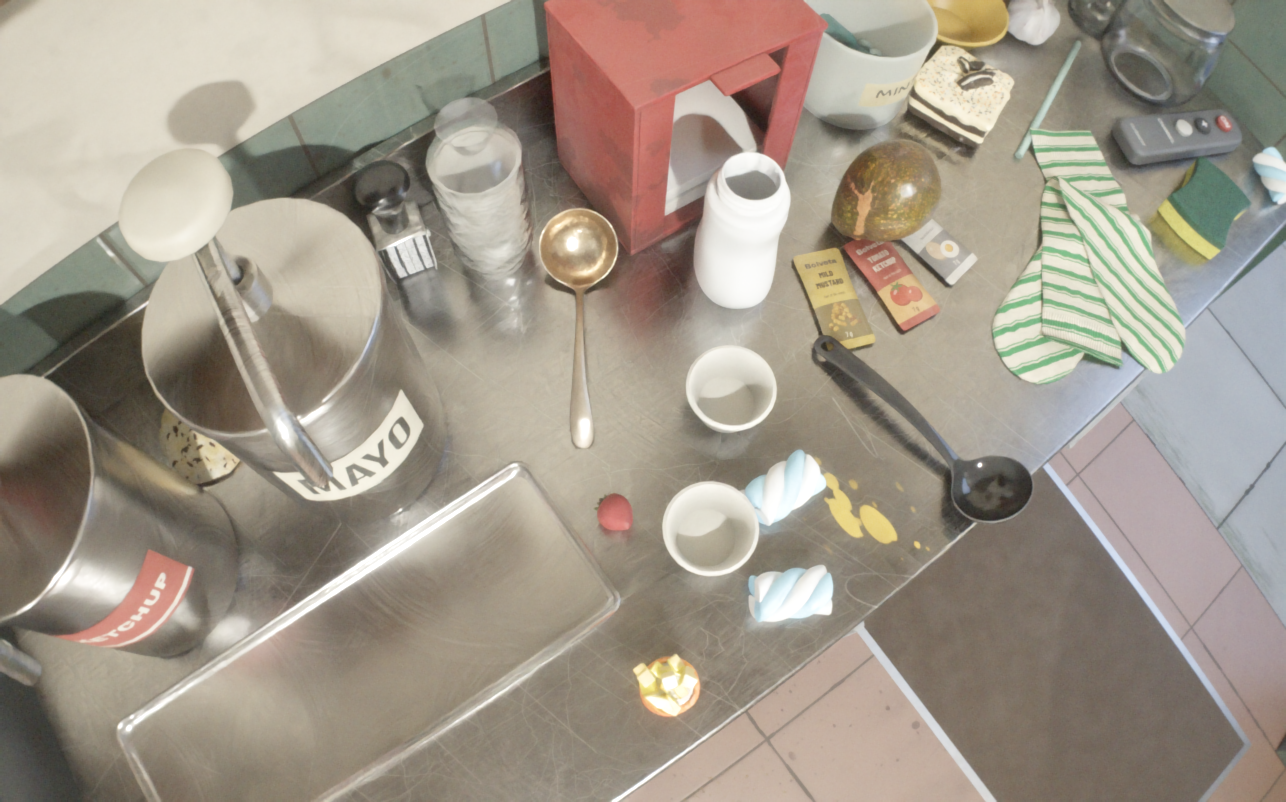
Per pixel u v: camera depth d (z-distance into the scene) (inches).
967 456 23.80
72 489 14.16
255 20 16.91
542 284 25.11
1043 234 26.53
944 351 24.99
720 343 24.69
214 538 20.08
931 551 22.74
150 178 11.98
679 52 19.79
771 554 22.52
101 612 15.70
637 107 19.10
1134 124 28.11
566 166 26.27
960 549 58.83
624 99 19.30
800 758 53.30
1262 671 56.09
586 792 20.04
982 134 26.98
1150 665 56.04
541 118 26.02
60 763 20.87
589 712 20.80
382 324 16.12
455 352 24.18
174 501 18.24
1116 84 29.88
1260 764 53.31
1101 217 26.38
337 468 17.96
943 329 25.26
